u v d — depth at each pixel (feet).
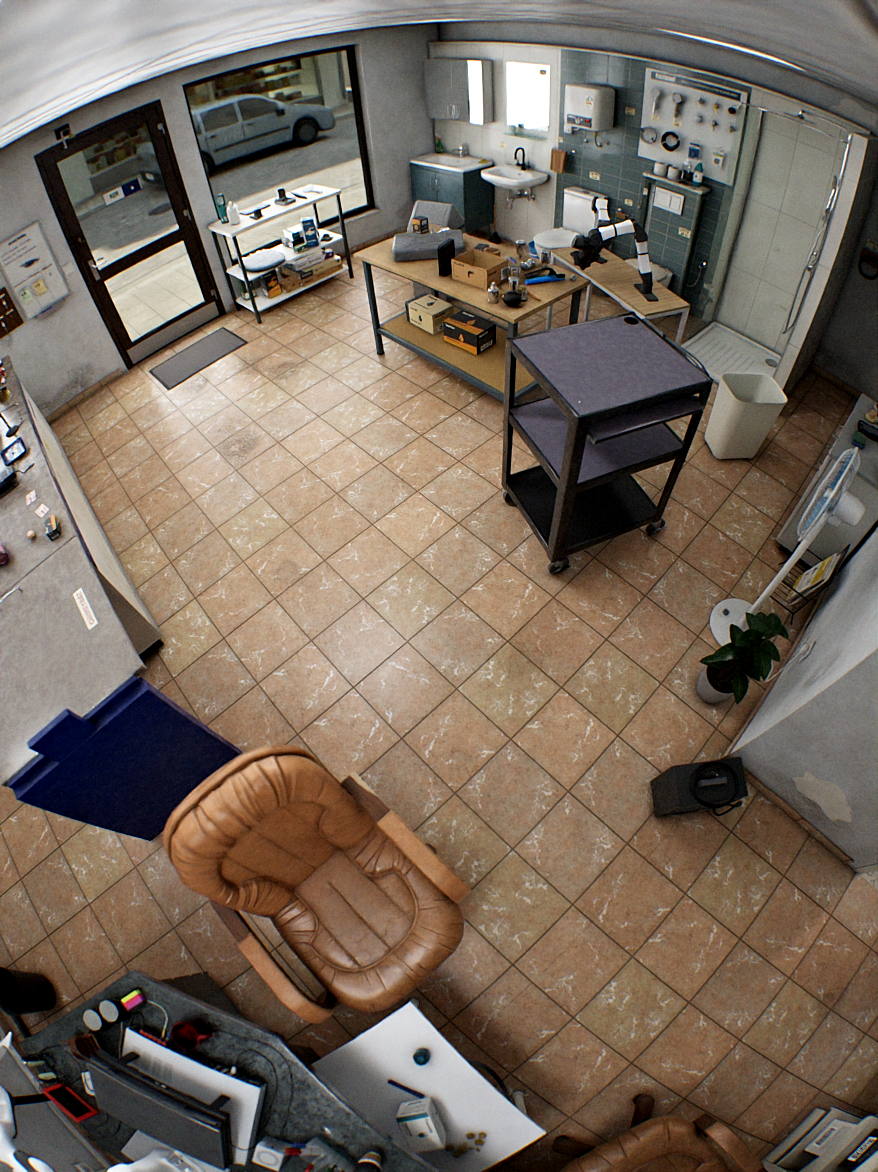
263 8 1.194
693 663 7.779
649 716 7.376
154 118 9.328
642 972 5.380
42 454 7.118
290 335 13.649
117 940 5.739
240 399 12.152
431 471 10.335
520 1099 4.324
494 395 10.466
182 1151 2.299
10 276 9.365
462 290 9.166
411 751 7.345
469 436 10.836
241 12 1.147
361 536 9.542
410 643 8.309
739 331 12.566
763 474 9.897
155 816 6.359
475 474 10.224
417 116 14.282
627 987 5.290
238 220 12.048
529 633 8.280
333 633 8.479
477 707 7.662
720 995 5.012
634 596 8.522
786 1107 3.591
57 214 9.310
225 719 7.721
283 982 3.988
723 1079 4.229
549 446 7.481
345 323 13.764
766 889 5.750
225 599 8.957
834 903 5.413
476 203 15.271
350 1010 5.345
